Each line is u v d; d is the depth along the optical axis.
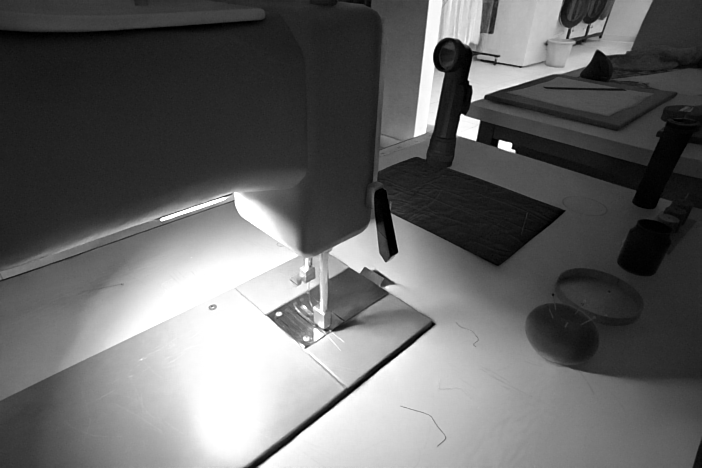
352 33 0.266
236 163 0.248
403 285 0.486
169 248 0.538
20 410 0.340
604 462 0.319
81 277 0.485
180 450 0.312
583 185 0.723
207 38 0.216
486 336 0.422
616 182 1.011
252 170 0.257
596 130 0.846
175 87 0.207
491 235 0.576
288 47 0.243
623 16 7.367
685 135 0.597
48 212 0.189
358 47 0.273
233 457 0.309
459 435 0.332
